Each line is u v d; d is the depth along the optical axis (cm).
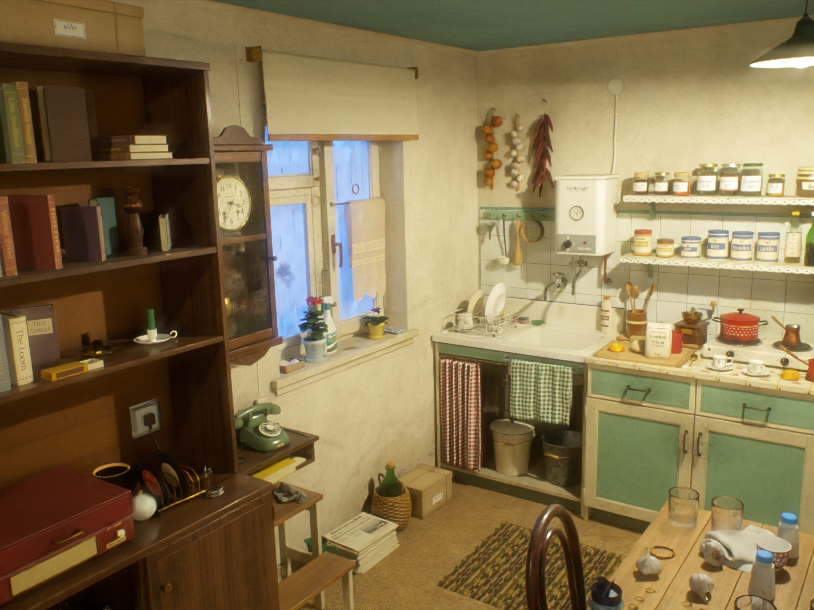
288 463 286.3
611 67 382.6
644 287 392.6
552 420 373.5
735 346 342.6
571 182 379.4
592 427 363.9
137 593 212.7
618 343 359.9
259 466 273.1
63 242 228.6
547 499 393.3
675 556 203.3
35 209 196.4
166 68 221.2
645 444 350.9
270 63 288.0
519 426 405.7
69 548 193.9
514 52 410.5
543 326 420.9
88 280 236.7
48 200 196.1
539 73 404.9
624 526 369.9
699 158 366.4
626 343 373.4
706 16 322.5
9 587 181.6
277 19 295.0
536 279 427.2
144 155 219.8
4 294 215.4
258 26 288.4
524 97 412.3
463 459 416.9
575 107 397.0
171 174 245.9
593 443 365.2
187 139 238.4
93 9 200.2
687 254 361.1
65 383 201.2
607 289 404.3
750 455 324.6
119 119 240.3
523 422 411.5
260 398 306.1
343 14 296.1
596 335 401.2
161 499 229.3
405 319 392.4
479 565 338.2
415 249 391.6
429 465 408.3
